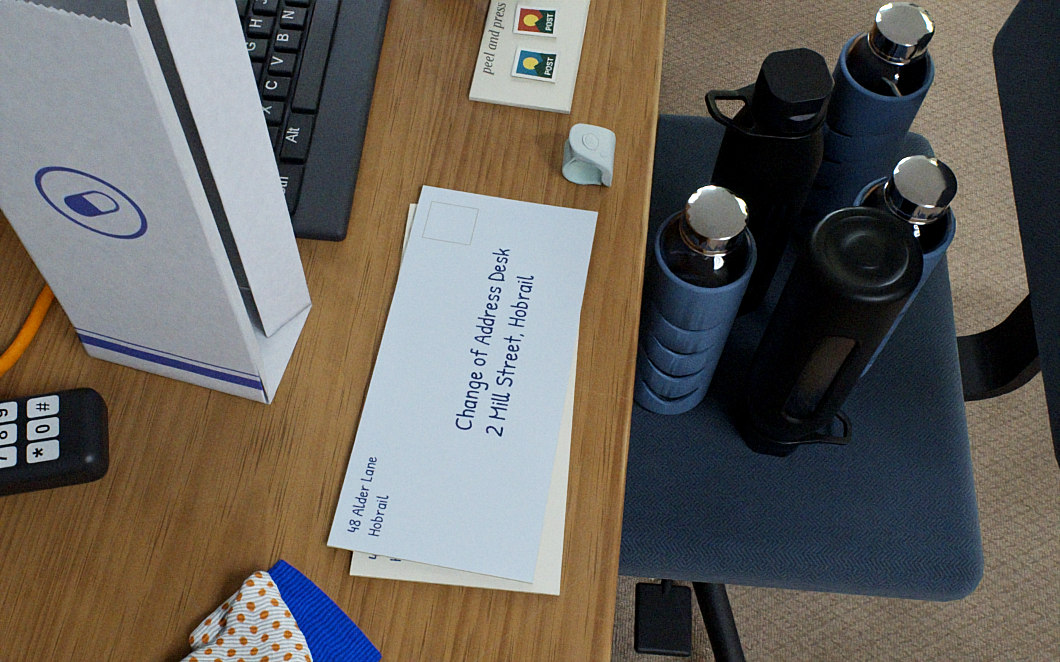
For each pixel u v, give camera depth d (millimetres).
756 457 962
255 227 570
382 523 597
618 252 685
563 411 633
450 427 624
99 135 444
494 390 635
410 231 685
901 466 962
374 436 620
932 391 996
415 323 654
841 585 935
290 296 639
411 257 674
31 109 442
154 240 505
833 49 1746
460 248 678
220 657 554
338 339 652
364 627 576
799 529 934
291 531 598
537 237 683
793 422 872
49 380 635
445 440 620
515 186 706
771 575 931
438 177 707
